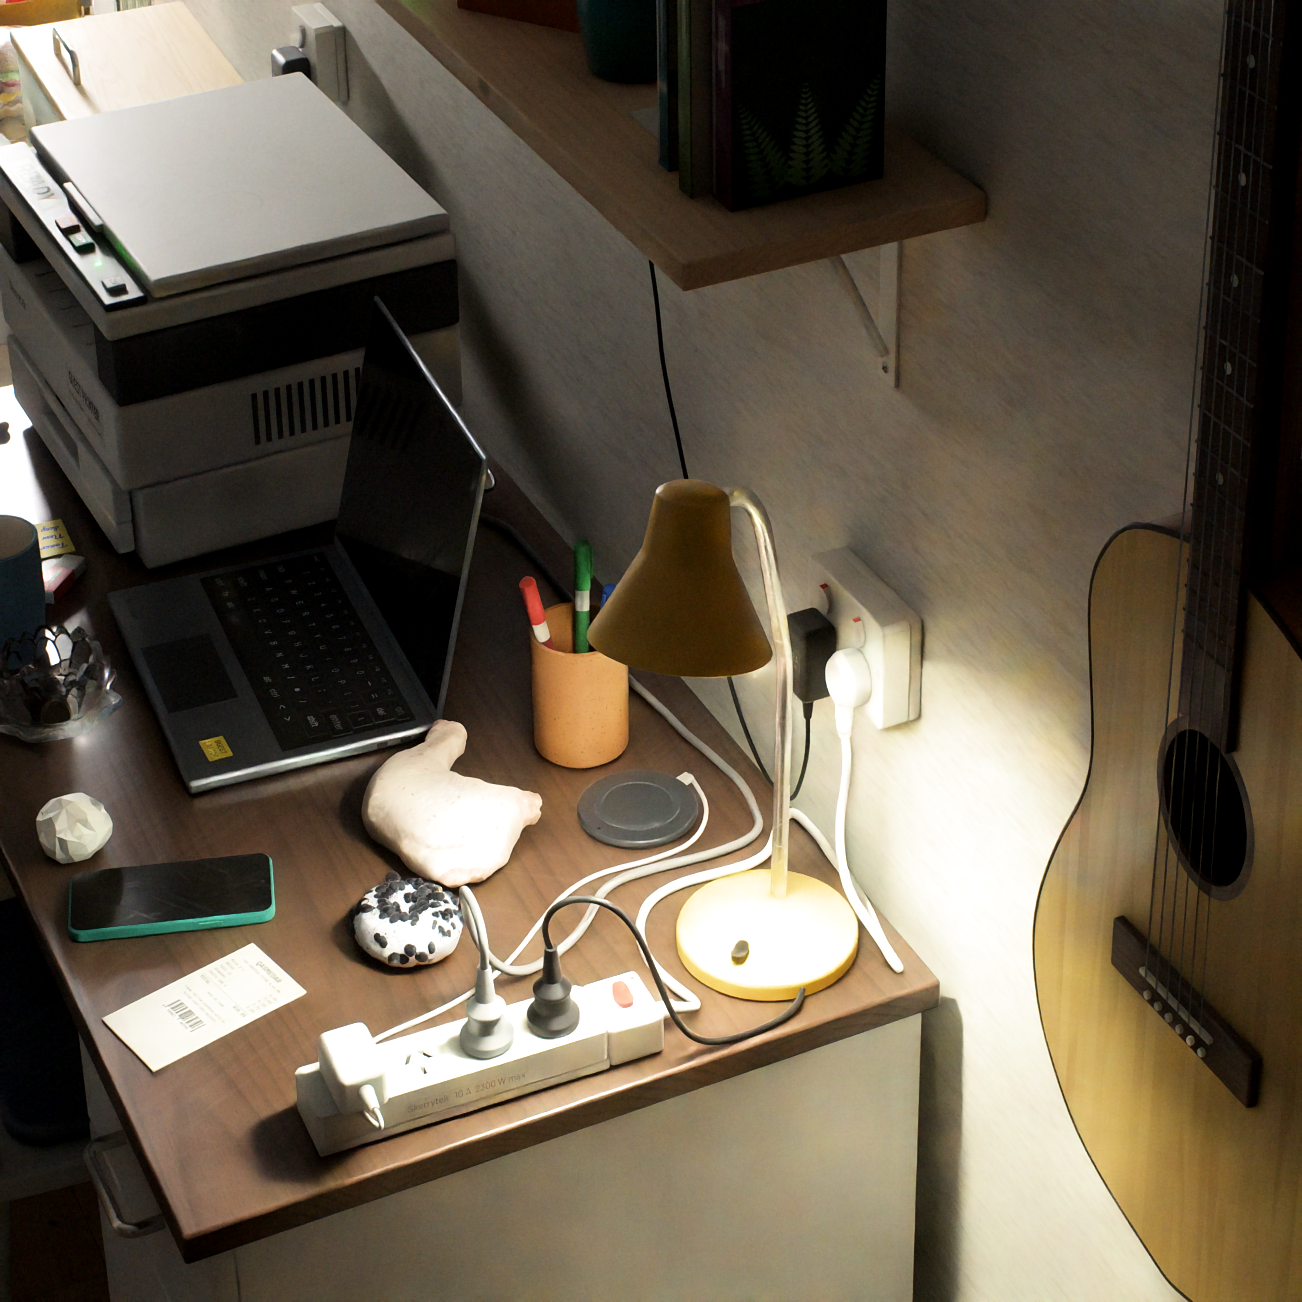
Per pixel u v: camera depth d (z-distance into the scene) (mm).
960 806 2170
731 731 2531
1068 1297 2168
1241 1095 1685
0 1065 2601
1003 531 2029
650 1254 2205
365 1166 2054
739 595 1965
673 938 2256
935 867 2227
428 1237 2106
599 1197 2161
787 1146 2222
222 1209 2021
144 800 2417
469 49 2182
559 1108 2100
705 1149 2188
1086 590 1943
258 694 2518
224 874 2315
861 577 2209
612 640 1956
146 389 2633
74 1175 2530
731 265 1894
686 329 2449
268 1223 2026
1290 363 1540
